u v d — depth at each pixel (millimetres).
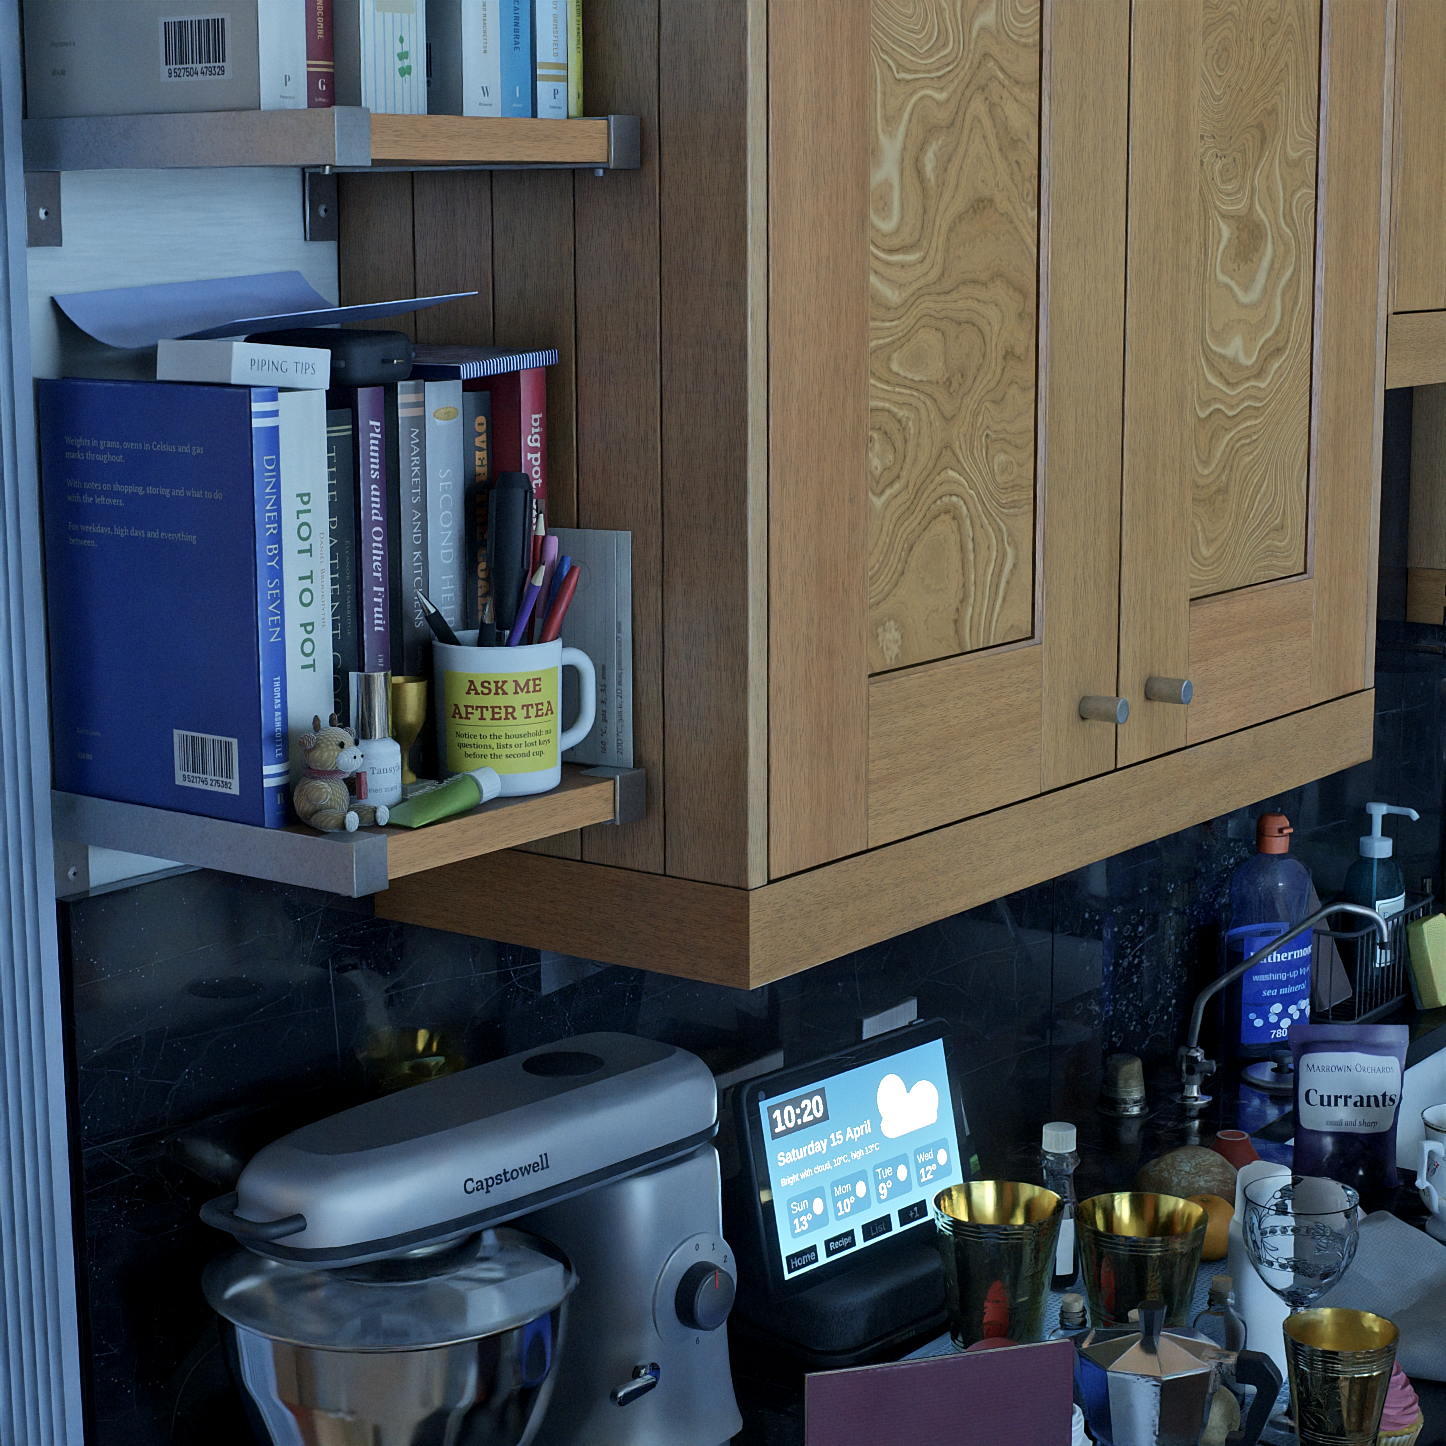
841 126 1771
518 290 1820
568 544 1823
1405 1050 2548
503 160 1648
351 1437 1717
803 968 1836
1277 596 2338
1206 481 2231
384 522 1724
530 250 1809
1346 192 2364
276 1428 1741
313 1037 1943
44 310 1717
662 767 1807
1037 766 2050
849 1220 2197
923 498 1905
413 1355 1701
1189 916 2985
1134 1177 2493
